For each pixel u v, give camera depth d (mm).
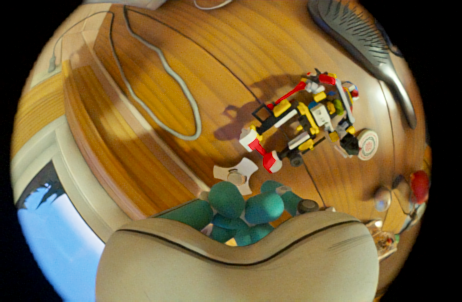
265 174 173
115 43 123
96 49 136
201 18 85
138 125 209
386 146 70
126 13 76
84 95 123
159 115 184
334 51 60
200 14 82
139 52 129
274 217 67
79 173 136
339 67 68
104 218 143
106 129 146
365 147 87
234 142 164
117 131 160
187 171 246
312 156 134
